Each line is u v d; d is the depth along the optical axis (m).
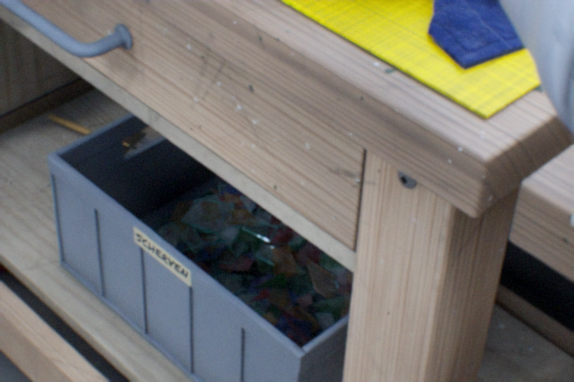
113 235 1.289
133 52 0.867
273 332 1.126
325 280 1.369
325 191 0.768
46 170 1.558
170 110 0.865
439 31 0.655
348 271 1.385
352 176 0.740
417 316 0.751
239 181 0.843
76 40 0.853
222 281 1.359
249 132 0.802
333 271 1.390
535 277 1.525
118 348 1.329
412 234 0.718
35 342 1.358
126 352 1.325
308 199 0.786
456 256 0.716
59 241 1.396
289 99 0.681
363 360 0.820
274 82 0.684
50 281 1.404
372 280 0.770
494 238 0.743
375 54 0.650
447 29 0.656
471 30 0.655
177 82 0.841
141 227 1.231
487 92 0.623
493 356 1.339
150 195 1.471
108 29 0.879
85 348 1.617
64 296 1.386
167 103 0.864
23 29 0.984
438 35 0.653
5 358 1.599
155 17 0.825
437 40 0.651
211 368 1.257
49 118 1.632
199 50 0.803
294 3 0.683
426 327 0.749
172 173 1.480
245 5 0.684
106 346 1.330
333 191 0.761
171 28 0.816
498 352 1.344
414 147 0.619
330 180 0.759
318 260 1.399
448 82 0.629
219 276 1.374
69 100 1.674
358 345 0.816
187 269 1.189
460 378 0.823
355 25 0.668
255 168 0.816
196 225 1.414
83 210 1.317
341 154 0.738
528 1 0.307
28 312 1.392
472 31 0.655
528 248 0.589
